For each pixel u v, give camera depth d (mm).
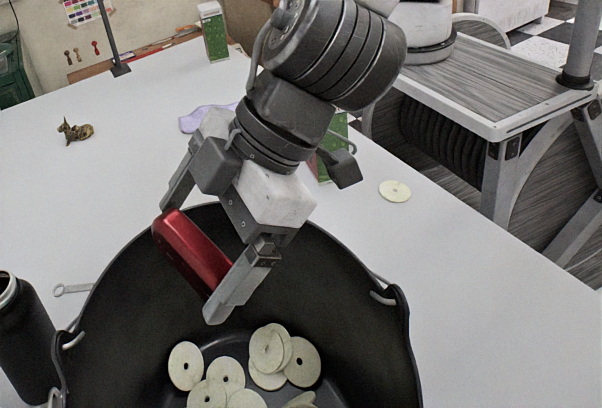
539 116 725
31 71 1688
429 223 667
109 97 1238
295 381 510
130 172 924
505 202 788
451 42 891
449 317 545
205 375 541
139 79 1298
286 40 298
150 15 2055
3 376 597
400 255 631
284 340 533
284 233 318
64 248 776
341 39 284
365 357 437
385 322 389
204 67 1278
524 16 2313
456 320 540
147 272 513
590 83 745
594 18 696
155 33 2096
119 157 979
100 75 1379
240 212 317
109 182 910
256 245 308
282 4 329
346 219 705
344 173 359
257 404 494
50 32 1906
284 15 315
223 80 1187
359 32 287
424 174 1472
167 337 539
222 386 514
